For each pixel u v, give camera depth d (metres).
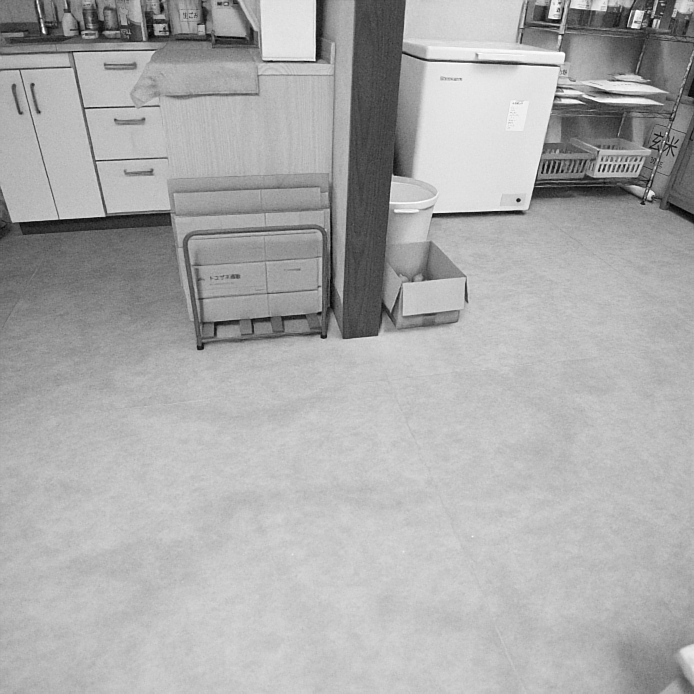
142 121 2.256
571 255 2.510
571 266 2.406
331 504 1.252
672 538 1.195
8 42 2.284
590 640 0.995
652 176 3.104
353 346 1.803
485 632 1.006
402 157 2.772
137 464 1.330
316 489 1.288
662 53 3.119
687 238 2.777
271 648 0.968
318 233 1.749
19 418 1.447
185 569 1.095
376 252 1.663
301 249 1.756
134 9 2.040
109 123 2.230
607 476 1.352
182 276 1.748
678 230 2.870
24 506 1.204
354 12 1.265
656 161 3.054
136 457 1.349
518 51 2.382
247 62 1.511
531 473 1.354
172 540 1.152
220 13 2.250
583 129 3.314
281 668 0.939
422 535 1.189
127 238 2.484
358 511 1.238
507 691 0.916
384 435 1.453
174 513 1.212
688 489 1.320
